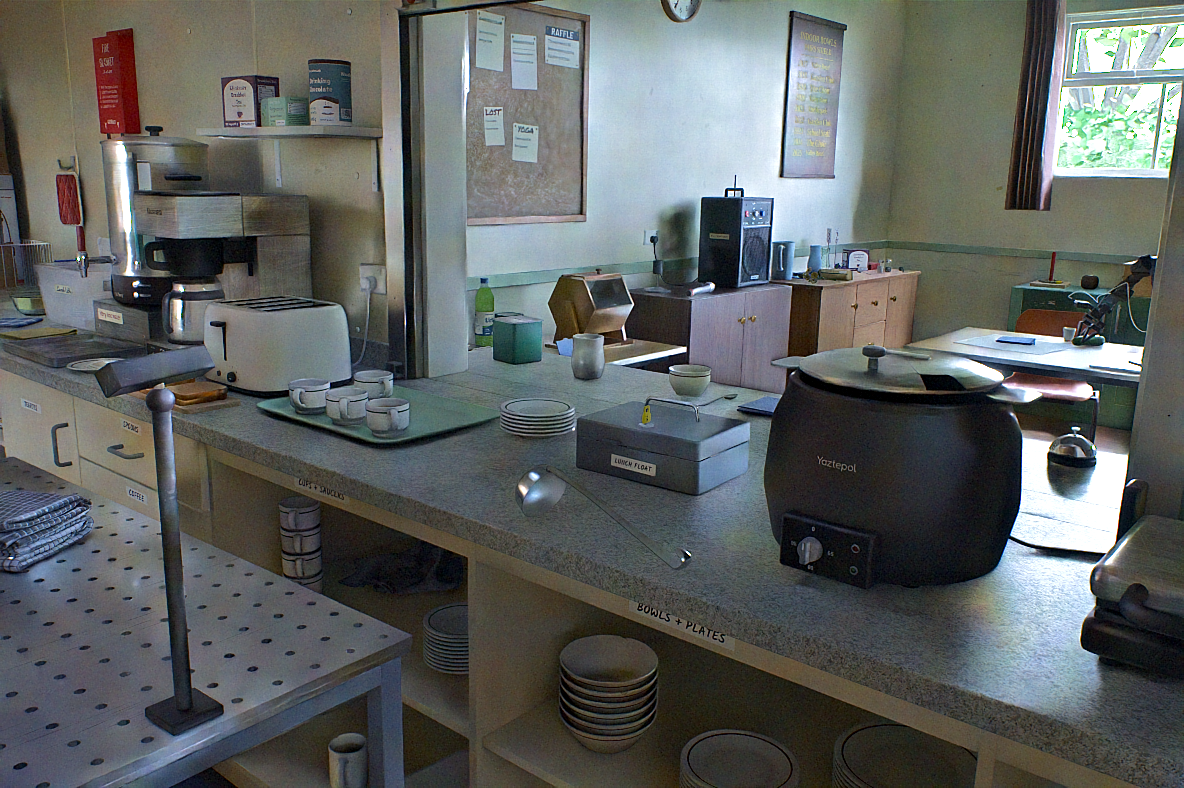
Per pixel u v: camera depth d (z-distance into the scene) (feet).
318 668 3.942
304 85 8.547
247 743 3.698
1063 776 3.283
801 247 19.858
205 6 9.358
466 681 5.906
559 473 4.742
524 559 4.642
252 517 7.051
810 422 4.083
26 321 10.264
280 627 4.285
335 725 7.688
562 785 4.973
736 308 15.467
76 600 4.507
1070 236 20.279
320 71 7.583
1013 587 4.163
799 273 18.583
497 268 13.530
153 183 8.672
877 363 4.076
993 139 20.961
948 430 3.865
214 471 6.767
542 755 5.174
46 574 4.783
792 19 18.158
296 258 8.422
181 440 6.824
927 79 21.660
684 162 16.408
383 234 8.163
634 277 15.875
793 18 18.150
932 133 21.772
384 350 8.295
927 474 3.851
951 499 3.872
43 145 12.180
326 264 8.745
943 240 21.981
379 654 4.103
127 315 8.910
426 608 6.875
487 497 5.166
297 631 4.252
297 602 4.534
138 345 8.770
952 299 22.055
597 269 13.446
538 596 5.512
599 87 14.523
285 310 7.296
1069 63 19.934
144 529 5.397
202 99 9.646
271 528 7.186
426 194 7.742
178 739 3.436
